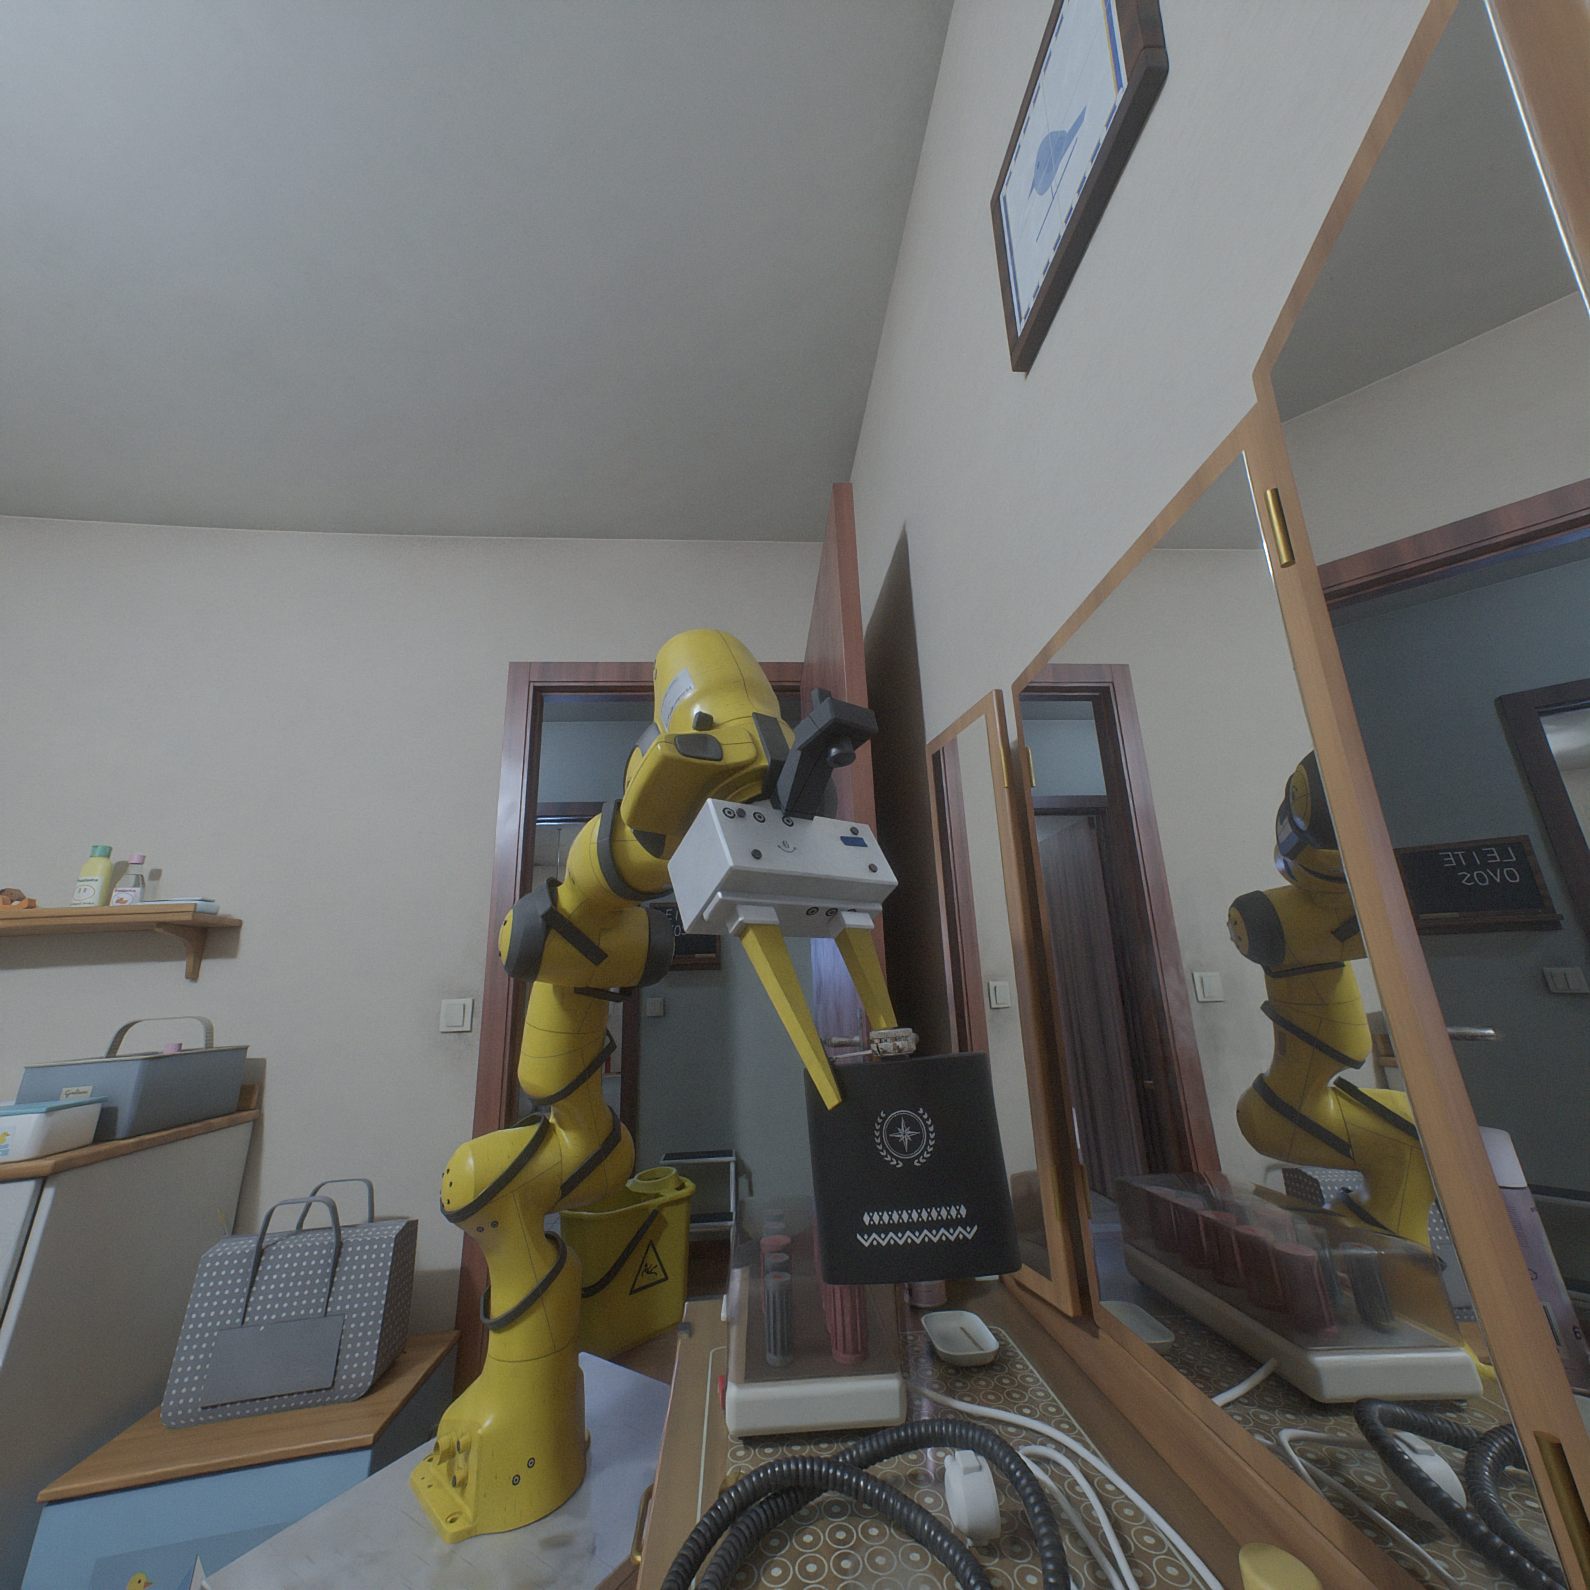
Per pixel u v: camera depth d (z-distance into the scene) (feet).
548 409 5.739
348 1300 4.614
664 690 1.640
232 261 4.641
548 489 6.618
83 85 3.876
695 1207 10.208
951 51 3.613
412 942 6.130
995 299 3.003
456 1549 2.483
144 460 6.202
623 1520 2.547
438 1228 5.579
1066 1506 1.595
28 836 6.124
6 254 4.660
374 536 7.140
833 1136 1.088
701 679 1.562
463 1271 5.500
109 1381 4.509
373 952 6.082
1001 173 2.776
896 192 4.322
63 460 6.217
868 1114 1.088
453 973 6.090
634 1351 7.467
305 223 4.425
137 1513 4.010
